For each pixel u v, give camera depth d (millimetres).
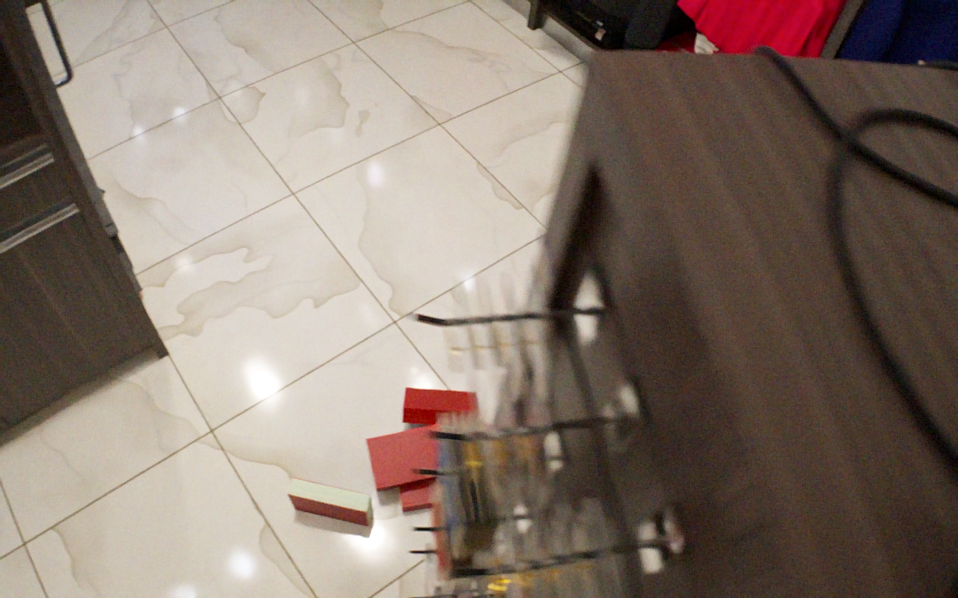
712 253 261
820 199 286
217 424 1837
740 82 326
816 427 223
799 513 205
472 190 2394
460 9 3007
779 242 269
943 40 1518
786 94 326
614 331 364
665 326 274
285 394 1909
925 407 224
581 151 351
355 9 2946
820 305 253
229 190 2300
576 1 2517
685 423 289
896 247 275
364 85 2655
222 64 2671
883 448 220
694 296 250
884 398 232
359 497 1639
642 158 287
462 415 1809
